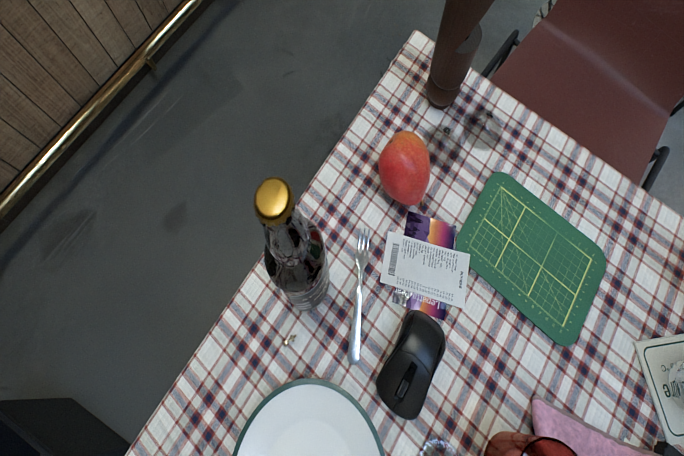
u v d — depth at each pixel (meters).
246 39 1.541
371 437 0.382
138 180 1.348
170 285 1.221
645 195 0.478
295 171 1.340
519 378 0.414
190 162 1.365
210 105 1.442
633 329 0.427
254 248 1.253
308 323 0.440
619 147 0.832
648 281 0.444
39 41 1.113
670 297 0.437
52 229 1.297
